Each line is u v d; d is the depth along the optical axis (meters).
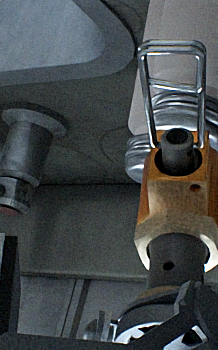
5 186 0.734
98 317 0.161
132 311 0.162
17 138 0.747
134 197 0.842
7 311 0.138
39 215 0.896
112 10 0.588
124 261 0.819
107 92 0.697
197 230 0.174
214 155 0.187
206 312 0.154
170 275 0.169
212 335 0.153
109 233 0.841
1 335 0.125
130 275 0.810
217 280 0.761
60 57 0.672
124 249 0.824
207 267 0.181
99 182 0.871
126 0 0.576
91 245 0.846
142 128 0.520
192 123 0.452
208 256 0.180
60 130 0.761
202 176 0.170
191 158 0.171
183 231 0.174
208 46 0.459
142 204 0.182
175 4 0.476
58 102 0.734
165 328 0.148
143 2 0.574
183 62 0.459
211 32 0.461
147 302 0.162
